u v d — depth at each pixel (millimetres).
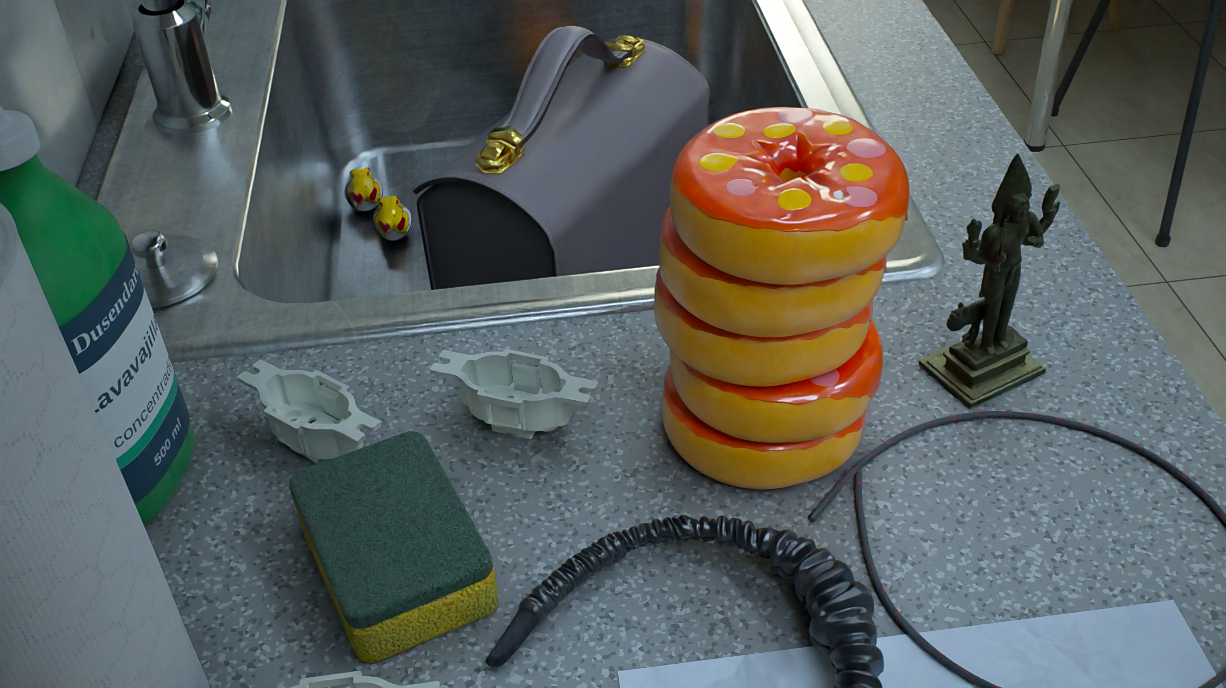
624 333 689
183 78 850
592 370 667
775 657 523
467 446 627
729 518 583
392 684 484
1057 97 2557
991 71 2744
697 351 550
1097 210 2329
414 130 1166
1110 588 544
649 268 729
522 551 573
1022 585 547
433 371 625
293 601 557
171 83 851
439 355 633
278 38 982
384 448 582
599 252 809
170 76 847
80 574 410
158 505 594
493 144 763
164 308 719
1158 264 2197
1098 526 571
